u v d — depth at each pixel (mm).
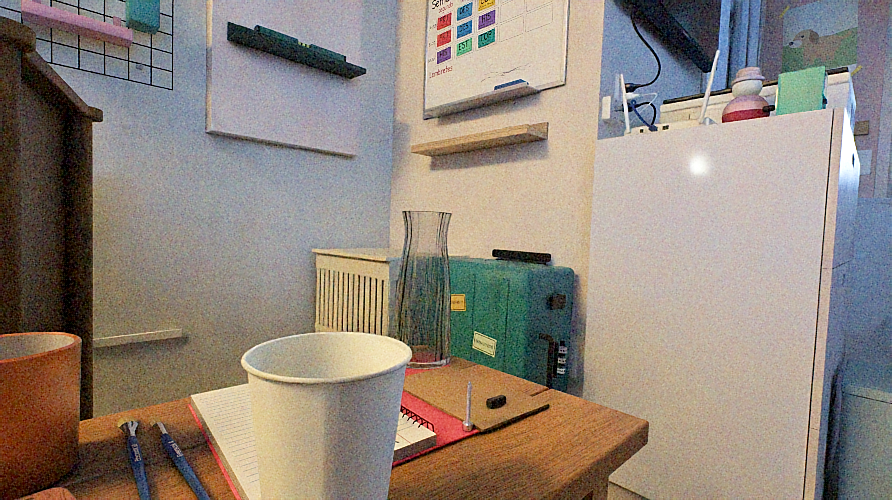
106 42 1102
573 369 1155
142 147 1168
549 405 446
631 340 1033
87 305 756
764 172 842
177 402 421
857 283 1376
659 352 986
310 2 1415
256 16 1299
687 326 943
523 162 1282
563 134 1184
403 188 1703
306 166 1501
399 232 1724
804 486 823
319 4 1437
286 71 1373
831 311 818
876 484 880
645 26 1282
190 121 1245
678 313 956
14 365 258
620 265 1051
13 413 259
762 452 847
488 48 1367
